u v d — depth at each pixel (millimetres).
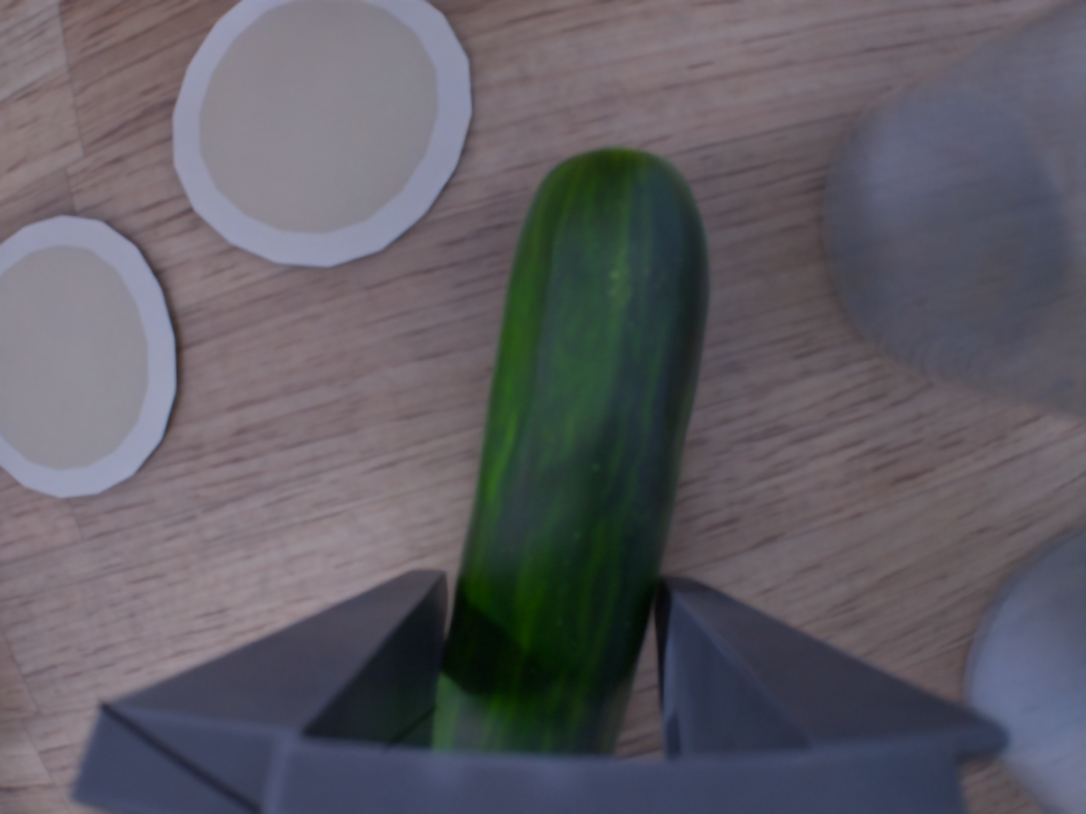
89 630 173
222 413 165
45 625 173
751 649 93
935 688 176
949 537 170
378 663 90
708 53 155
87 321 158
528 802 51
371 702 86
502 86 156
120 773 54
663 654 142
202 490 168
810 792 51
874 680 77
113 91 155
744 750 80
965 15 152
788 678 79
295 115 152
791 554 170
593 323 127
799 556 170
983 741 58
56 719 177
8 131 156
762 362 164
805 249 161
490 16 154
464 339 163
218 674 73
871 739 59
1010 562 171
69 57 153
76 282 157
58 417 161
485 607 139
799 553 170
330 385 165
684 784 52
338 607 112
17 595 172
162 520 169
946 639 174
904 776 52
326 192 155
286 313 162
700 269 130
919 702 68
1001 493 168
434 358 164
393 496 168
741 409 166
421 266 161
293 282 162
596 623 133
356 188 155
